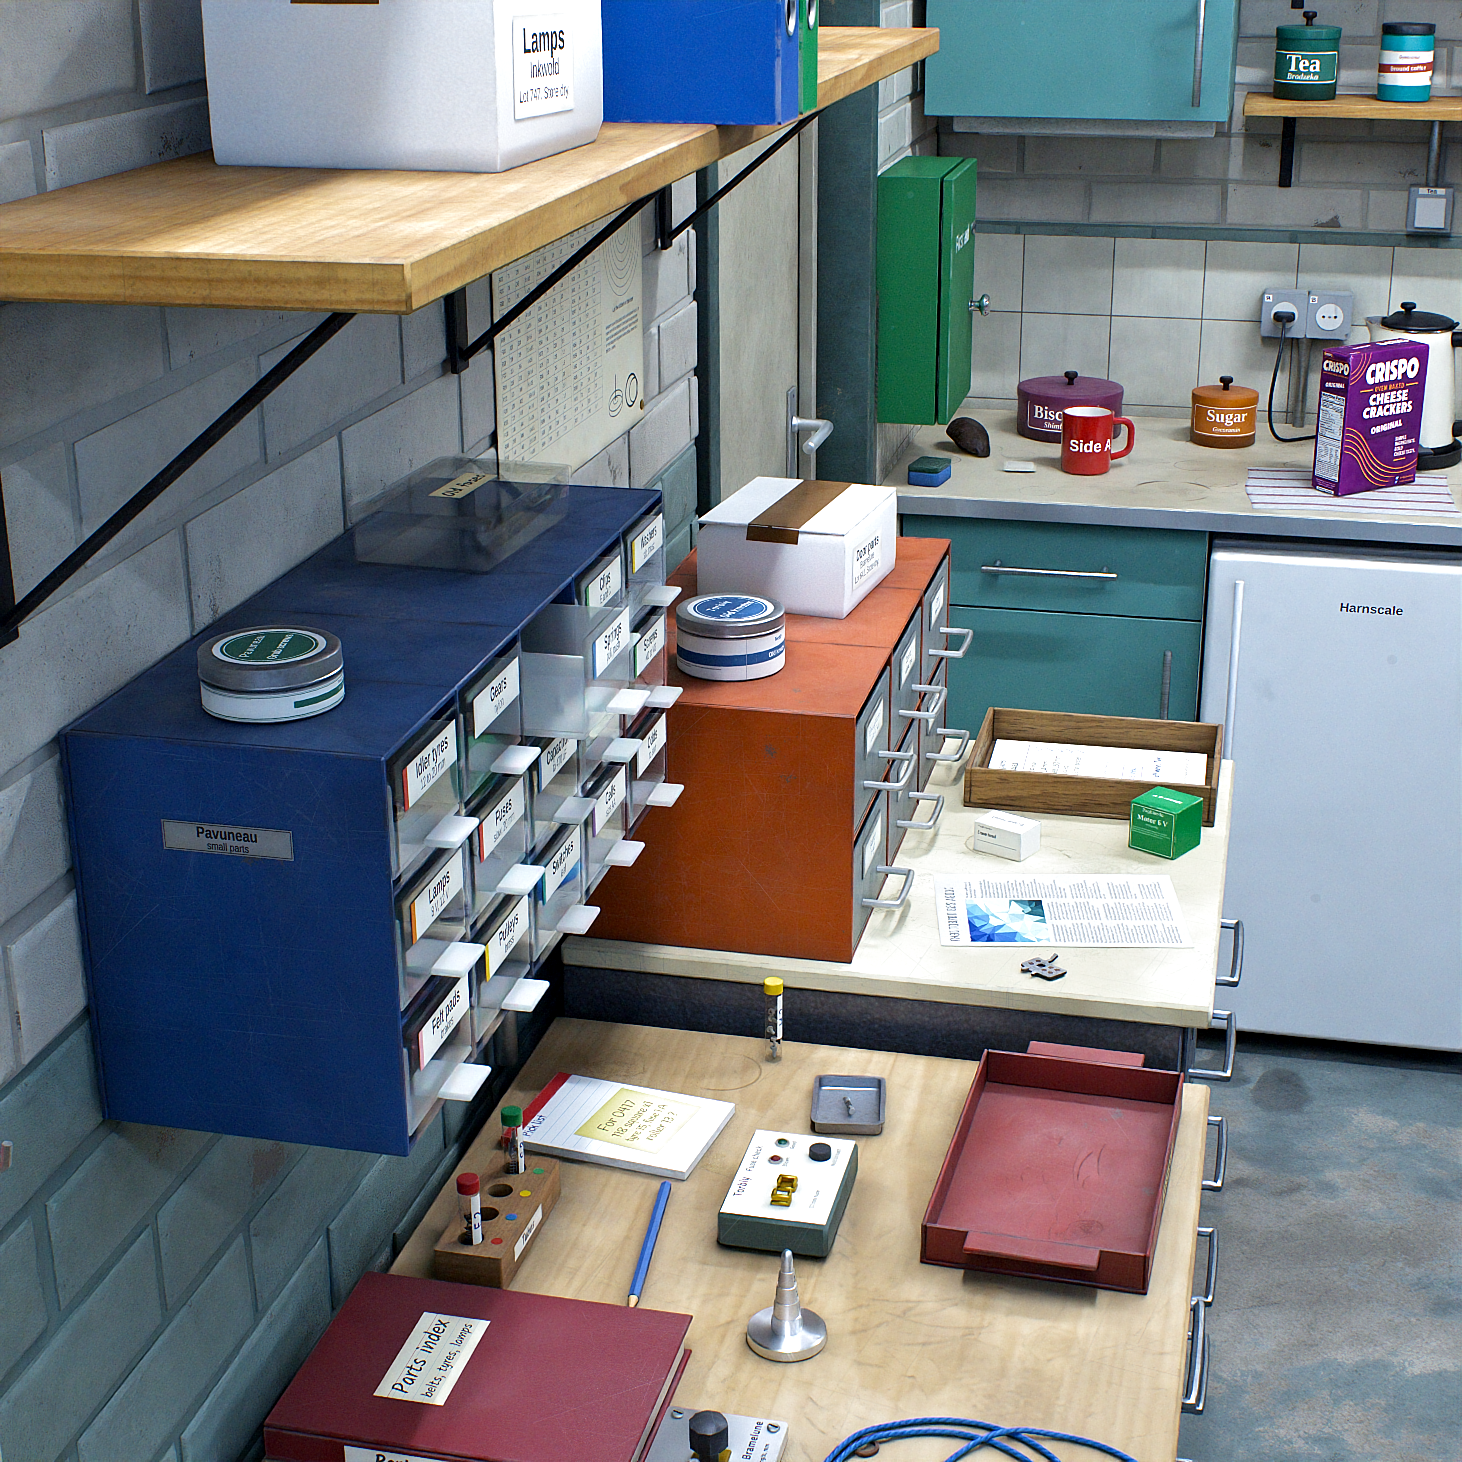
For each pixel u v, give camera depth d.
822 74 1.678
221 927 1.170
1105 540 3.448
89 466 1.172
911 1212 1.656
